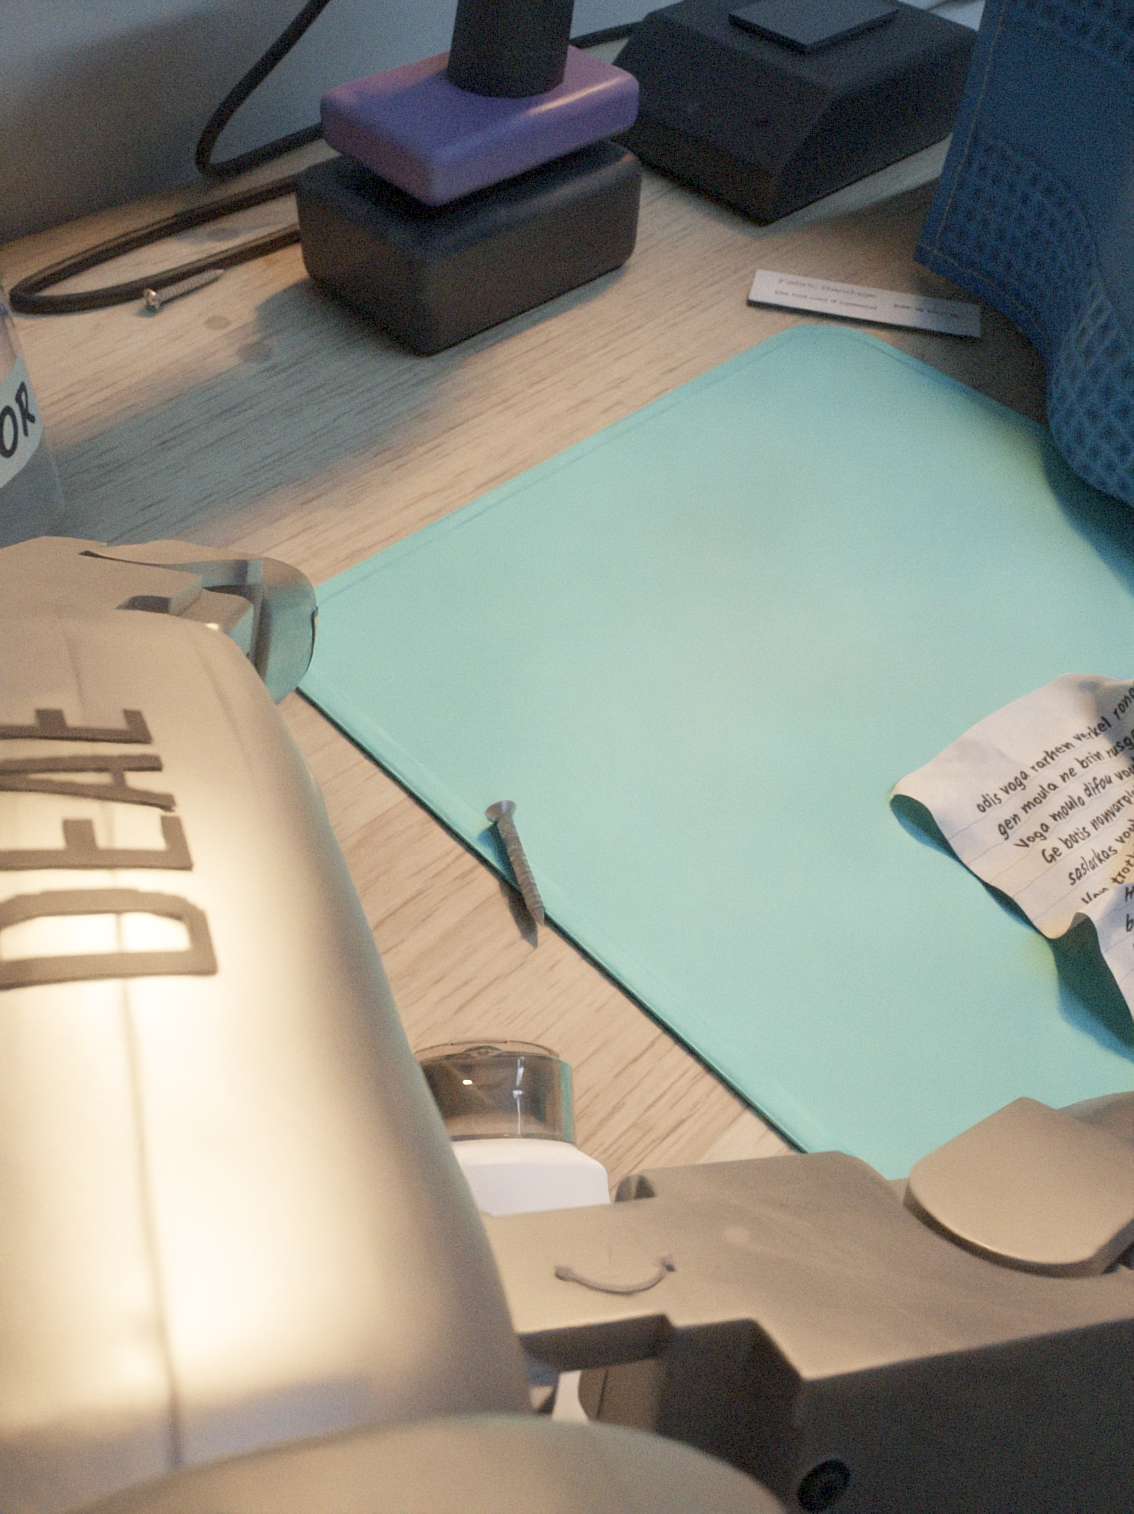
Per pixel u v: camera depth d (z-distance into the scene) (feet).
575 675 1.109
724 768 1.048
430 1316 0.184
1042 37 1.324
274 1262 0.179
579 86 1.392
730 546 1.228
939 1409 0.262
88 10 1.480
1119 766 1.063
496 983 0.916
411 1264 0.190
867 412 1.381
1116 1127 0.376
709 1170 0.311
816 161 1.628
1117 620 1.183
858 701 1.103
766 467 1.311
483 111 1.342
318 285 1.514
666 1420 0.258
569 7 1.343
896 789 1.028
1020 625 1.173
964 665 1.137
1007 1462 0.277
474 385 1.395
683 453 1.321
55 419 1.325
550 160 1.398
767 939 0.943
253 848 0.243
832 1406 0.249
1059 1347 0.273
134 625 0.329
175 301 1.479
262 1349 0.167
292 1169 0.193
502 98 1.364
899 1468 0.262
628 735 1.067
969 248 1.518
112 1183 0.180
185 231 1.582
